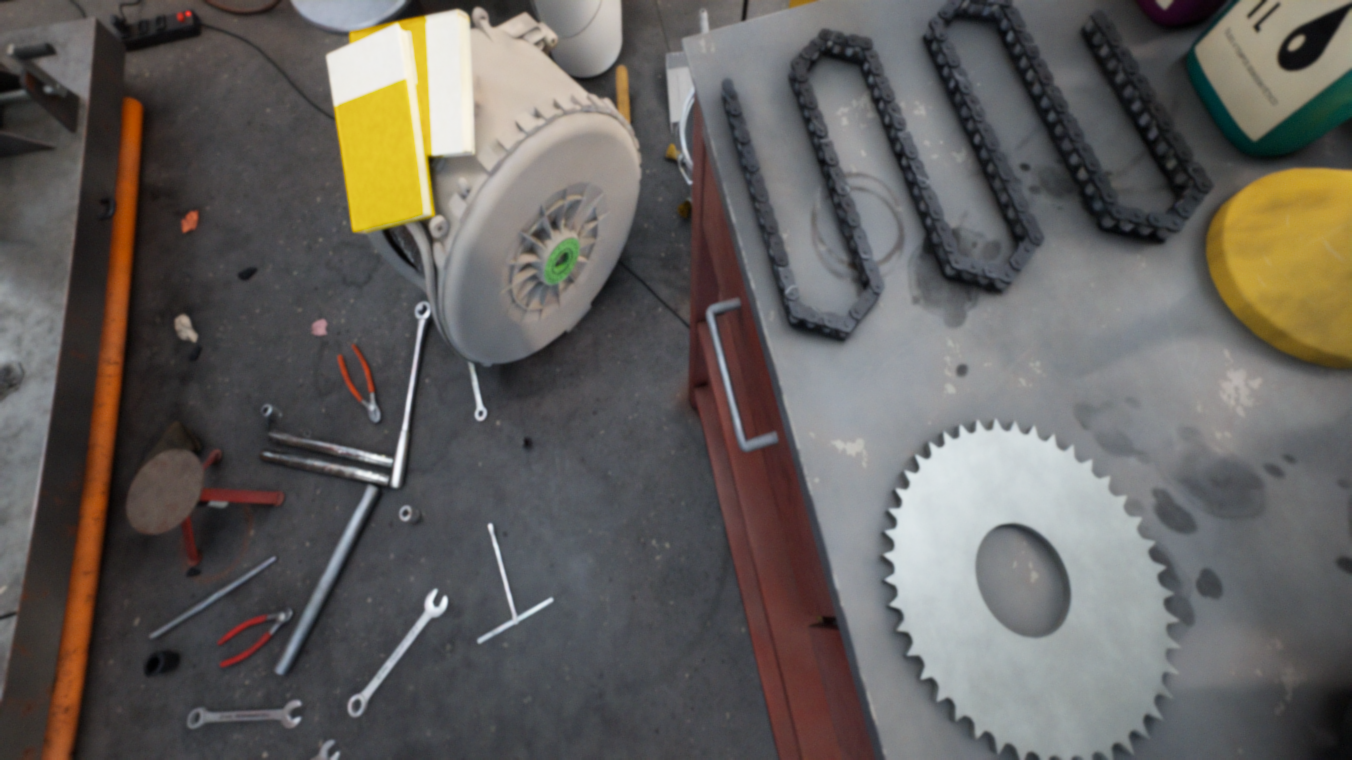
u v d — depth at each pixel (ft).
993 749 1.056
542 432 4.198
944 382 1.279
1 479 3.757
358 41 2.782
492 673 3.719
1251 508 1.173
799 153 1.483
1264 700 1.075
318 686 3.747
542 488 4.073
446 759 3.583
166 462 3.706
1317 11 1.237
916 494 1.185
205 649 3.854
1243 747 1.054
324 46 5.446
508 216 3.001
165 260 4.794
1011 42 1.540
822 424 1.263
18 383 3.955
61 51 4.839
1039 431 1.236
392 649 3.793
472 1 5.544
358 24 3.751
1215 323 1.292
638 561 3.891
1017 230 1.363
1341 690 1.077
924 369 1.290
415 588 3.904
